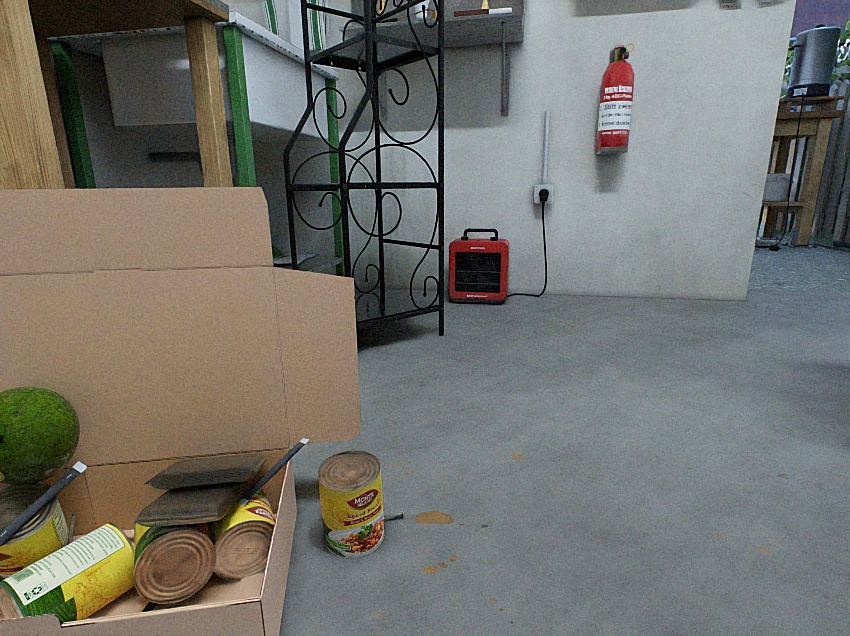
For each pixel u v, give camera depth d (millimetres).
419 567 568
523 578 550
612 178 1829
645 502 679
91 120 1453
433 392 1051
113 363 579
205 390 604
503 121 1857
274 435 632
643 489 708
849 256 2912
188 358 591
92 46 1352
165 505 499
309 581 549
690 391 1041
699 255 1836
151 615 391
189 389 600
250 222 562
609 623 493
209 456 626
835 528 624
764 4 1597
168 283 566
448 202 1980
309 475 752
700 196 1783
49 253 538
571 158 1841
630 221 1855
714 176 1757
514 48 1785
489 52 1805
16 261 535
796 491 700
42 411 513
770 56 1631
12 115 698
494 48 1798
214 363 597
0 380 564
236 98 1236
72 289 552
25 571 470
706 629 485
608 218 1869
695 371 1152
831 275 2323
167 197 541
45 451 511
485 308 1769
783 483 719
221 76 1261
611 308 1749
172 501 509
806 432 865
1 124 684
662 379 1107
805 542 601
